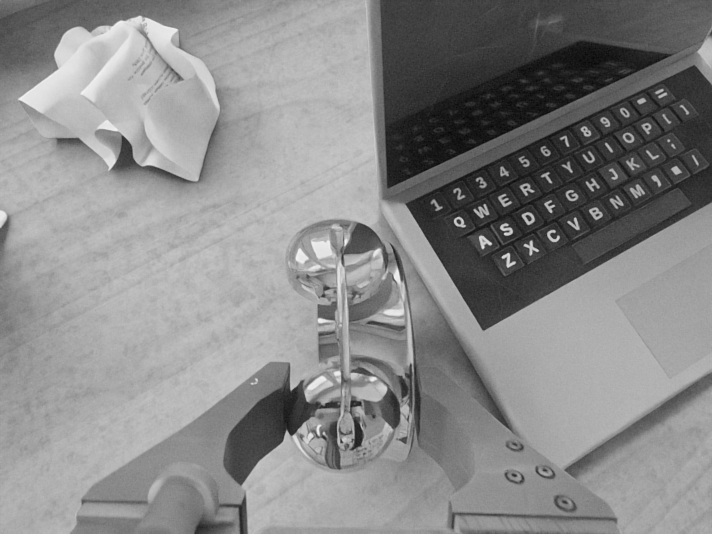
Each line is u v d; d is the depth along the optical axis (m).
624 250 0.328
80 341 0.302
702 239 0.335
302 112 0.365
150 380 0.298
